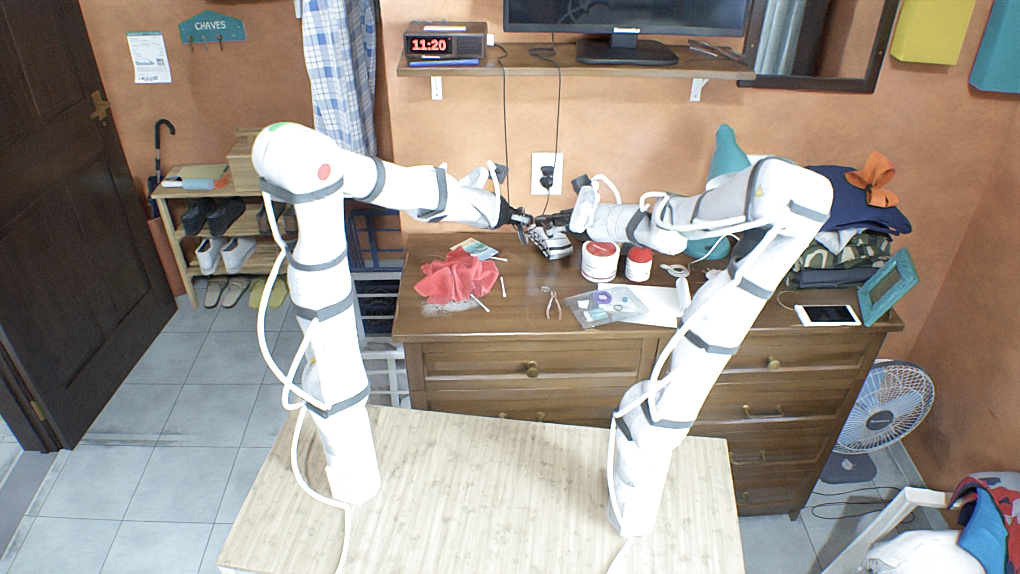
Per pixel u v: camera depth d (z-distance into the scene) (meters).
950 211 1.883
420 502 1.278
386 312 2.918
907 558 1.263
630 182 1.792
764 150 1.746
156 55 2.512
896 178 1.810
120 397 2.493
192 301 2.919
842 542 2.031
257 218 2.666
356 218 3.015
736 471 1.881
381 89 2.657
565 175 1.771
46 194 2.060
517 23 1.422
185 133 2.722
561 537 1.220
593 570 1.165
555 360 1.583
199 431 2.372
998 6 1.473
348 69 1.744
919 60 1.521
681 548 1.201
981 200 1.851
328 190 0.879
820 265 1.583
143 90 2.596
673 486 1.314
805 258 1.581
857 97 1.660
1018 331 1.706
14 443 2.279
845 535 2.051
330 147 0.861
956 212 1.886
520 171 1.759
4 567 1.875
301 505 1.264
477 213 1.241
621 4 1.404
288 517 1.240
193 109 2.660
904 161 1.777
